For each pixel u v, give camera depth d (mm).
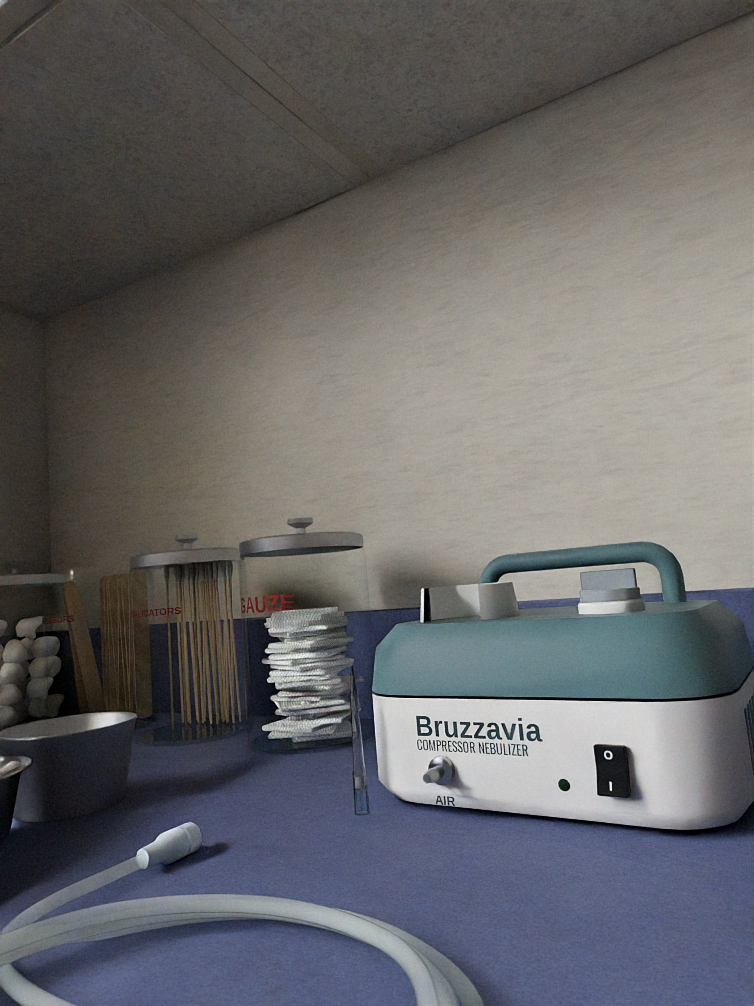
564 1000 207
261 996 222
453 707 374
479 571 646
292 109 616
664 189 580
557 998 208
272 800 430
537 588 617
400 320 705
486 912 264
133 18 511
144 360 901
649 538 571
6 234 781
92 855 361
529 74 597
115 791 450
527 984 217
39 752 425
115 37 527
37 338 1005
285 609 554
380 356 715
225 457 819
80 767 431
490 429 648
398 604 688
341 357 740
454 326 673
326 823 379
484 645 371
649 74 592
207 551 643
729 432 545
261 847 351
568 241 620
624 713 329
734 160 555
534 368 629
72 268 867
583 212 614
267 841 359
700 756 317
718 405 550
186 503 848
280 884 305
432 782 362
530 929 249
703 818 316
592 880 285
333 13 520
